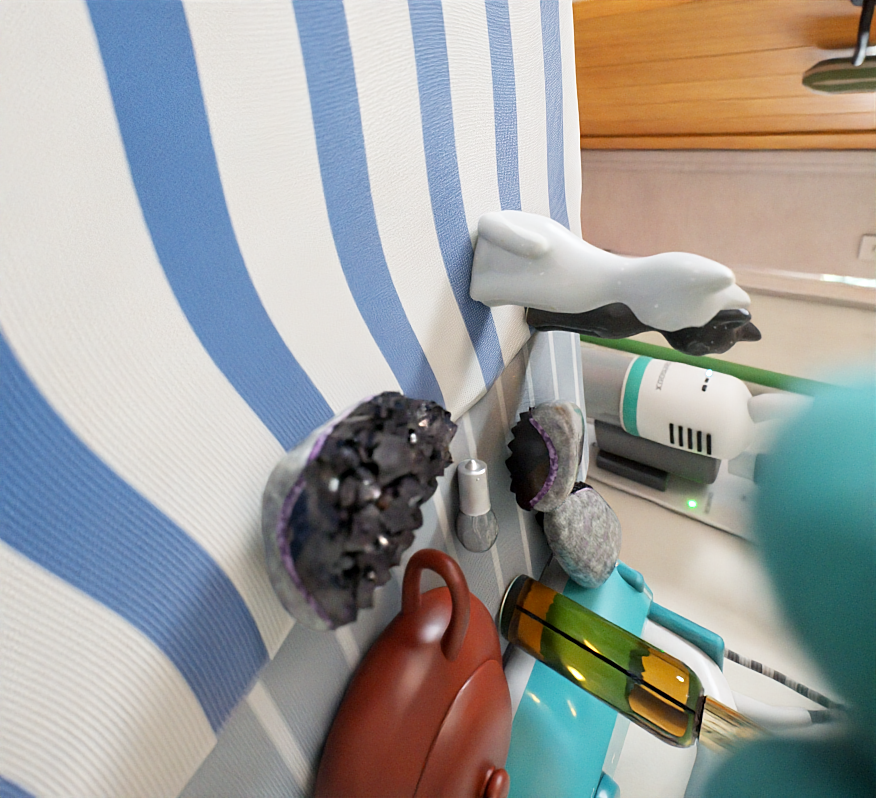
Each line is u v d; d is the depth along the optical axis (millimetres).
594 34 1189
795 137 1545
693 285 197
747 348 872
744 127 1565
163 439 146
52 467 126
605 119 1693
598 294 227
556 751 343
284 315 172
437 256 236
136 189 131
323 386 191
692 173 1938
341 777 203
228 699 177
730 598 562
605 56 1298
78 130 120
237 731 184
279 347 172
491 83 252
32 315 118
